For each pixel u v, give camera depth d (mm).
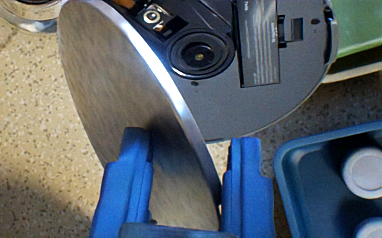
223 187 263
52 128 610
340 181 556
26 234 614
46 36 612
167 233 198
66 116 608
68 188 607
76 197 605
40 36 614
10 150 618
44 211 611
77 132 606
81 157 605
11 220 617
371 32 527
